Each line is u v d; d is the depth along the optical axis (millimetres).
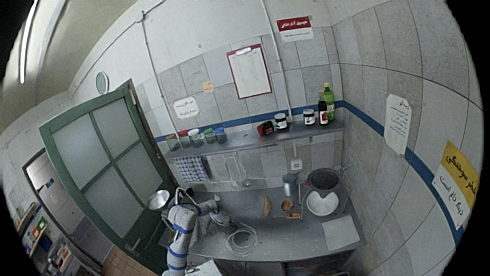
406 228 244
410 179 285
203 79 989
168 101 1105
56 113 1102
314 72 845
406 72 253
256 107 1016
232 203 1247
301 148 1089
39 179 949
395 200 364
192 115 1123
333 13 586
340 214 820
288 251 730
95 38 839
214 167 1308
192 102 1076
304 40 769
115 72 1060
